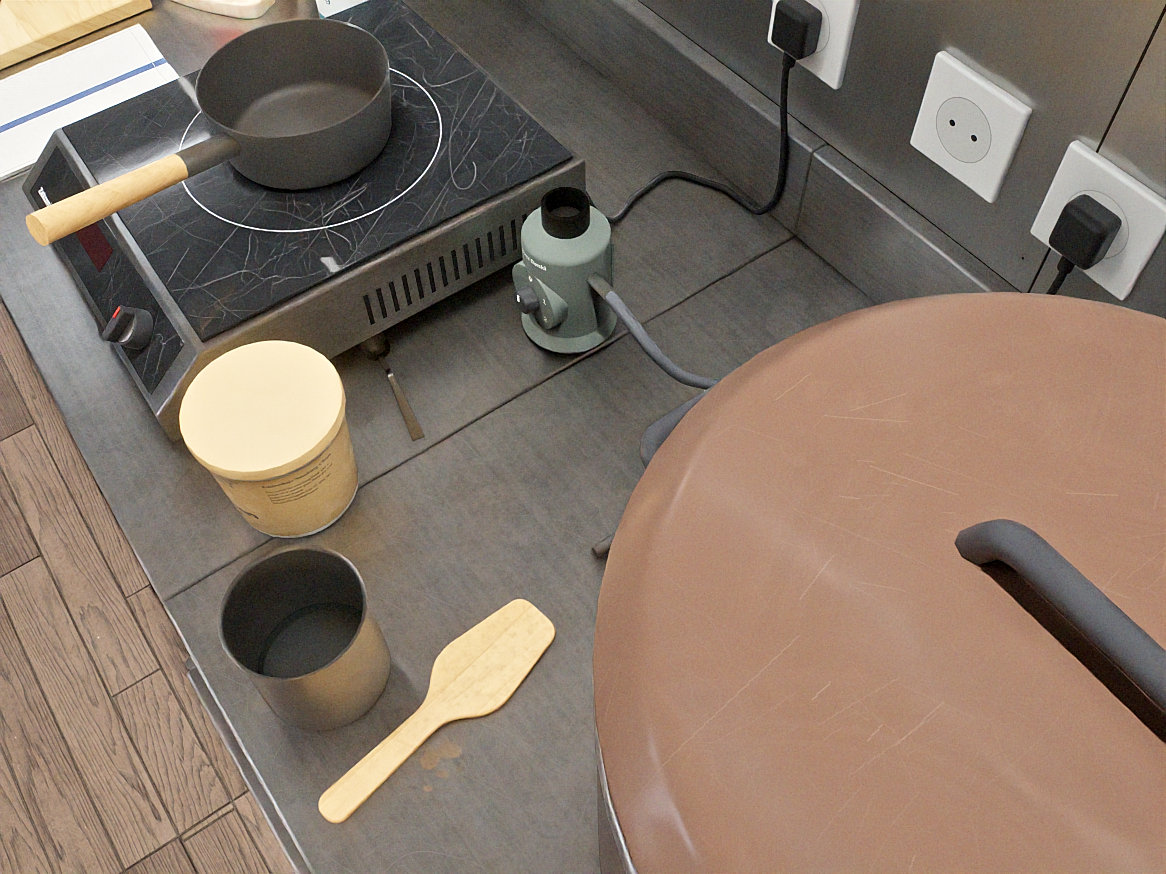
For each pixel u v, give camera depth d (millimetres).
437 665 722
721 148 991
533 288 838
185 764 1586
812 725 372
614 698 400
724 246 958
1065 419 443
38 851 1510
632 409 854
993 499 419
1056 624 387
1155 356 470
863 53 801
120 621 1722
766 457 440
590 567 772
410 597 759
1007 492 420
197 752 1597
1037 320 484
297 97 931
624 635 409
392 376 852
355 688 672
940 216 823
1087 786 353
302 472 716
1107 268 703
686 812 362
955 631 386
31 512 1842
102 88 1085
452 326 905
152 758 1591
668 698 384
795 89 888
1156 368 465
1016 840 345
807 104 886
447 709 705
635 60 1035
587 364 880
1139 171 653
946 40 728
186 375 779
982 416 445
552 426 844
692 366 879
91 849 1513
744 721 375
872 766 362
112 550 1799
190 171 789
